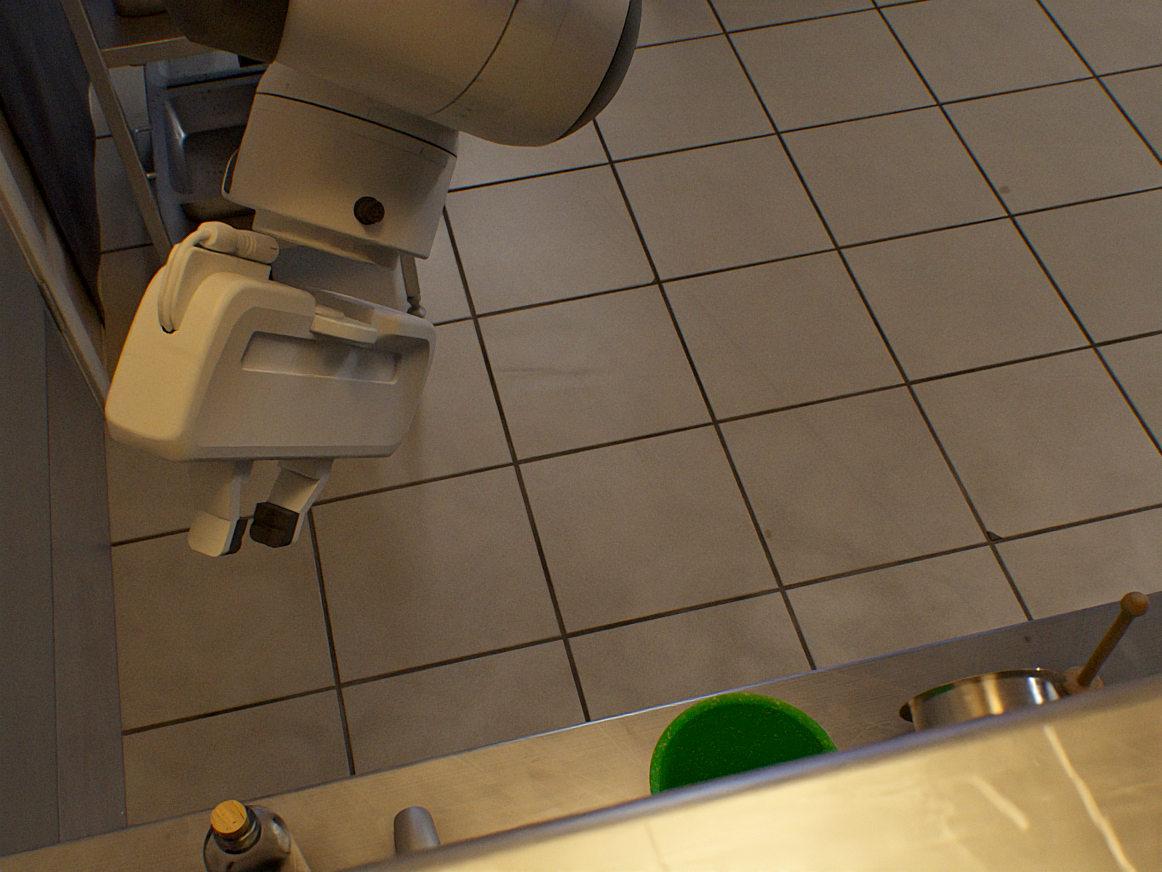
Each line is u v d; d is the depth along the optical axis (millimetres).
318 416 589
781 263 2161
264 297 517
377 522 1883
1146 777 95
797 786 95
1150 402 1980
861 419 1972
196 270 493
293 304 538
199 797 1649
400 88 468
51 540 1551
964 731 97
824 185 2265
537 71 470
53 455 1642
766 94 2408
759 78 2435
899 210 2226
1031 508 1874
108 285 2162
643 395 2006
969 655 730
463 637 1772
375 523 1882
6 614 1328
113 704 1672
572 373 2034
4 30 1832
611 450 1948
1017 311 2090
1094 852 91
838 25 2520
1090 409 1974
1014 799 94
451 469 1933
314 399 580
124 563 1851
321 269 2174
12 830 1211
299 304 543
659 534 1861
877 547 1841
